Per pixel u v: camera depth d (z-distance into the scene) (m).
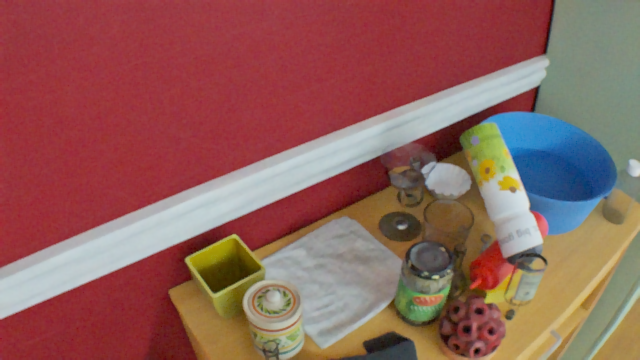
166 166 0.628
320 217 0.870
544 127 0.936
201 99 0.608
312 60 0.678
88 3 0.456
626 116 0.903
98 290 0.661
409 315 0.653
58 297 0.622
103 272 0.640
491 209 0.643
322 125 0.755
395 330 0.667
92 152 0.552
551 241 0.791
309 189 0.814
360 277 0.747
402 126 0.849
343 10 0.661
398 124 0.823
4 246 0.532
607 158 0.812
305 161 0.740
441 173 0.938
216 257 0.704
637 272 0.990
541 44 1.028
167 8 0.515
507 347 0.625
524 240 0.604
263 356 0.631
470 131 0.668
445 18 0.790
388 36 0.737
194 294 0.730
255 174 0.699
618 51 0.861
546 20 0.991
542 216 0.761
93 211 0.593
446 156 1.013
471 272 0.662
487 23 0.866
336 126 0.774
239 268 0.734
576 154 0.900
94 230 0.604
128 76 0.531
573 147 0.904
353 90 0.754
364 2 0.674
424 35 0.782
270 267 0.769
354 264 0.769
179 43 0.548
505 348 0.624
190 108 0.605
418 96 0.855
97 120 0.535
